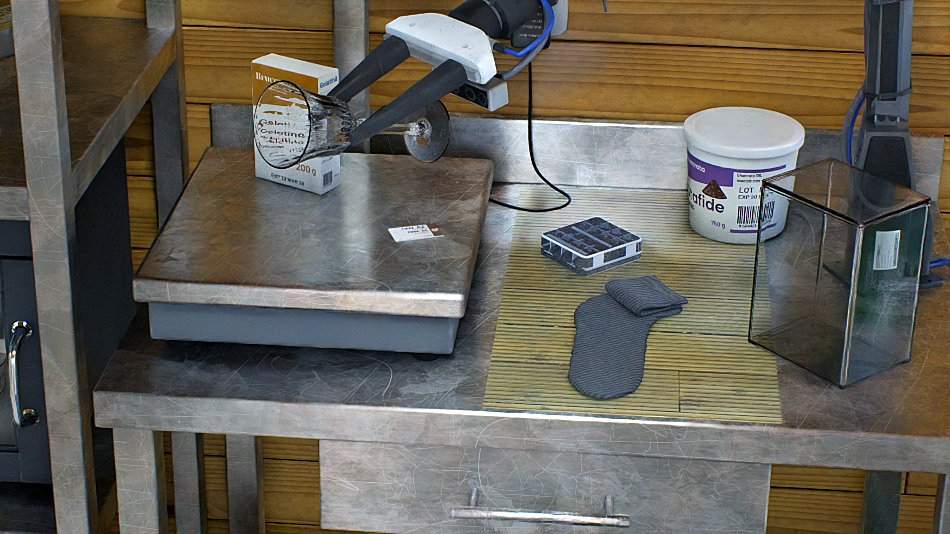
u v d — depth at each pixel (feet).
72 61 7.204
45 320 6.341
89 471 6.619
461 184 7.023
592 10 7.527
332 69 6.814
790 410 6.154
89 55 7.265
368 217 6.752
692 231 7.359
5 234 6.492
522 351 6.479
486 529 6.362
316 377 6.310
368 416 6.160
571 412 6.126
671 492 6.246
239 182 7.015
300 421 6.189
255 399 6.179
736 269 7.066
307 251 6.498
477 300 6.824
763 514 6.250
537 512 6.167
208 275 6.325
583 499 6.285
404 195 6.927
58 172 6.123
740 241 7.245
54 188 6.146
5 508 6.822
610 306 6.748
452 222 6.723
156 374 6.315
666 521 6.292
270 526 8.611
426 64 7.674
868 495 8.038
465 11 6.649
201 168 7.127
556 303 6.801
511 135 7.683
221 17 7.668
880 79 6.637
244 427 6.216
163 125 7.722
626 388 6.226
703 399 6.202
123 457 6.397
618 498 6.272
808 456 6.083
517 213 7.490
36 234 6.217
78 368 6.424
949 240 7.786
